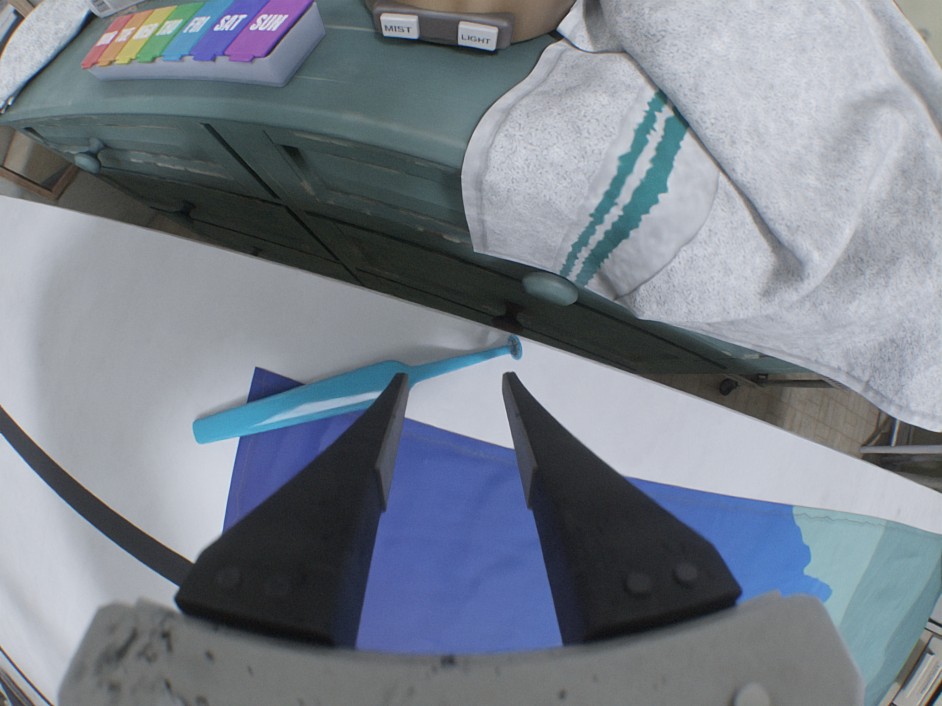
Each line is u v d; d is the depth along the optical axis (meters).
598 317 0.372
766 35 0.080
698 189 0.117
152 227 0.941
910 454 0.853
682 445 0.174
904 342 0.104
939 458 0.643
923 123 0.059
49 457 0.160
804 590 0.173
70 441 0.162
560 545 0.063
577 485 0.076
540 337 0.614
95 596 0.157
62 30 0.115
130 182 0.417
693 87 0.102
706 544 0.056
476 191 0.159
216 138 0.216
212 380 0.168
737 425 0.176
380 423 0.104
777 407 0.984
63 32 0.117
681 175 0.117
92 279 0.167
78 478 0.161
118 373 0.166
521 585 0.168
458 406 0.172
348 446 0.091
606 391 0.174
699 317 0.147
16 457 0.157
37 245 0.165
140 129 0.224
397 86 0.140
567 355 0.174
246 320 0.170
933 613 0.279
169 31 0.112
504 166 0.140
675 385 0.973
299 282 0.172
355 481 0.078
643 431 0.174
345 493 0.074
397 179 0.233
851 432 0.995
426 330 0.173
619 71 0.119
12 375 0.160
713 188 0.118
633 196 0.125
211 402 0.168
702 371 0.424
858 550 0.176
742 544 0.173
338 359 0.171
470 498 0.169
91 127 0.222
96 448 0.163
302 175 0.259
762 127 0.106
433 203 0.245
